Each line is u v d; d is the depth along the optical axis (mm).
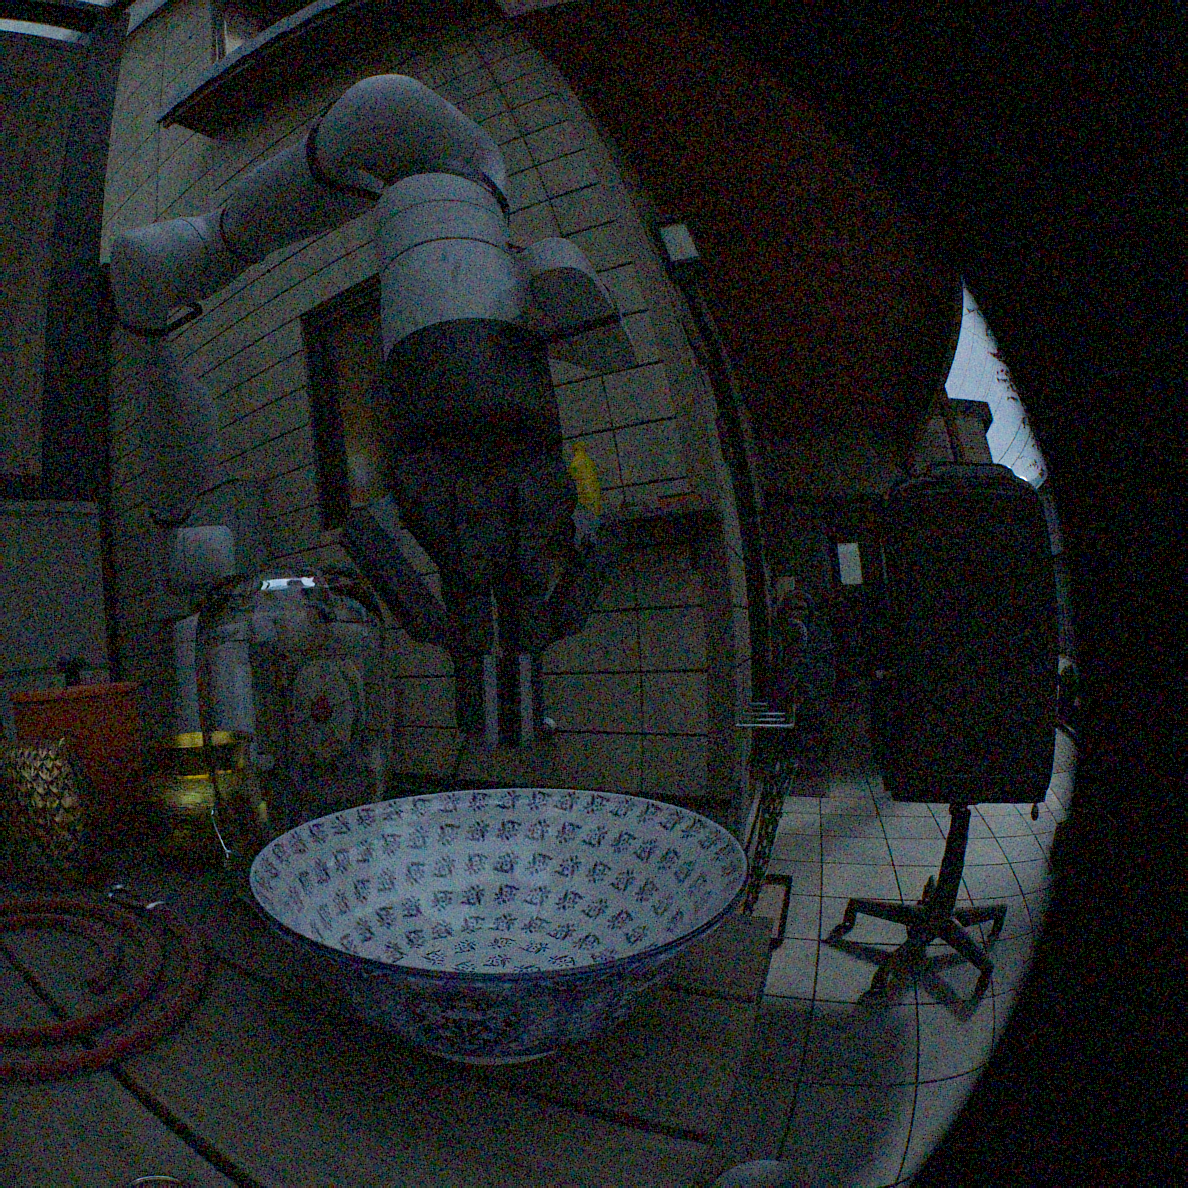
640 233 1079
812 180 1047
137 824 553
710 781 1206
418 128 214
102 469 3106
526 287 183
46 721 507
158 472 656
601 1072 181
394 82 198
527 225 1308
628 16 621
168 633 2837
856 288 1687
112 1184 149
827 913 1144
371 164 243
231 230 407
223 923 366
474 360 208
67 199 693
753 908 1182
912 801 736
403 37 1350
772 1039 788
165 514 711
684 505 1070
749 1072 731
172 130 2500
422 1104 185
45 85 617
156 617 2646
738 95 781
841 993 812
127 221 2893
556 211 1232
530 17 820
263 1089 203
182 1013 254
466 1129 167
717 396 1996
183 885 436
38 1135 171
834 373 2821
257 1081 209
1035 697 415
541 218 1271
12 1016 254
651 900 241
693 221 1766
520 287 194
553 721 1513
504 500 233
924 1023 550
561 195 1208
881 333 1990
